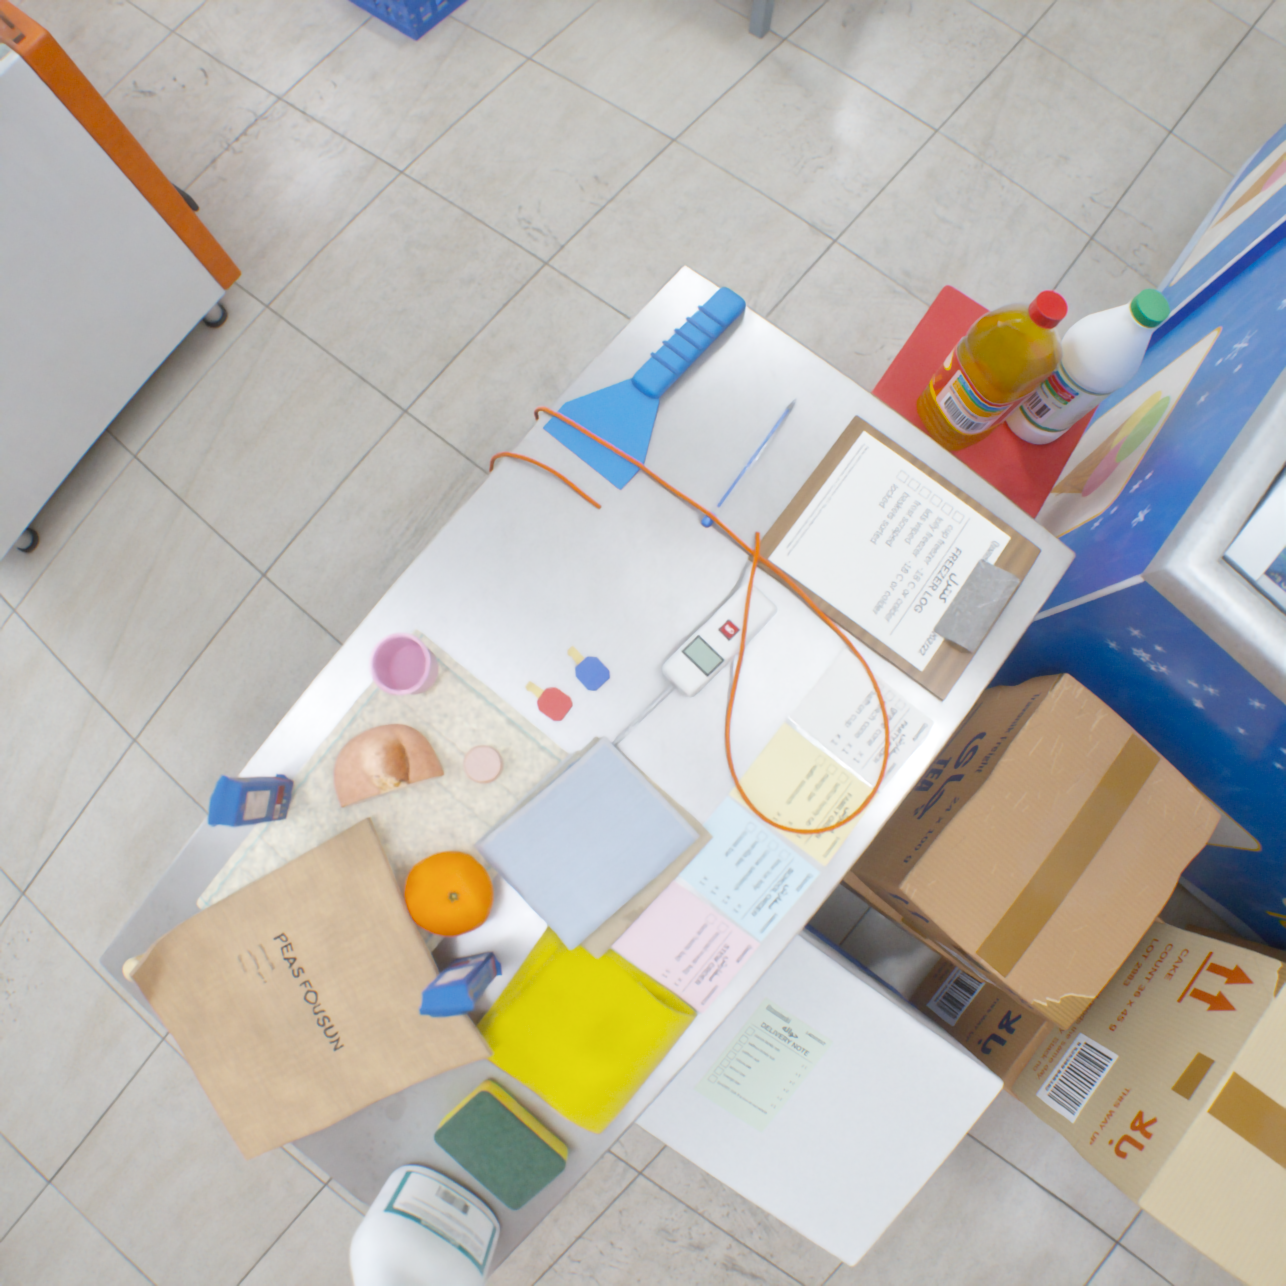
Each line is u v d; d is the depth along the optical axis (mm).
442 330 1531
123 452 1512
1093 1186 1288
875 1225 874
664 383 709
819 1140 891
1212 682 734
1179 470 769
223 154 1609
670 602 699
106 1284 1288
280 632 1455
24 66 876
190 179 1602
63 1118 1332
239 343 1538
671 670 673
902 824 995
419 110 1611
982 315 1095
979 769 904
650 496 712
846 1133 892
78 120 974
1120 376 852
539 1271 1287
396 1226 535
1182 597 659
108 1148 1324
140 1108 1334
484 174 1582
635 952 659
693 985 654
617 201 1566
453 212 1569
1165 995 814
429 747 661
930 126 1589
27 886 1396
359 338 1533
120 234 1154
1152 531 734
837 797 674
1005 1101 1316
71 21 1679
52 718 1440
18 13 872
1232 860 1047
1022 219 1552
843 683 686
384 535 1476
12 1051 1350
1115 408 1227
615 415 718
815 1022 912
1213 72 1607
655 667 692
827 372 726
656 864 652
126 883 1395
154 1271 1291
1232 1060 673
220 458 1505
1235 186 1408
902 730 680
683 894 665
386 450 1499
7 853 1404
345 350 1530
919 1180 881
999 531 699
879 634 688
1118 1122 745
